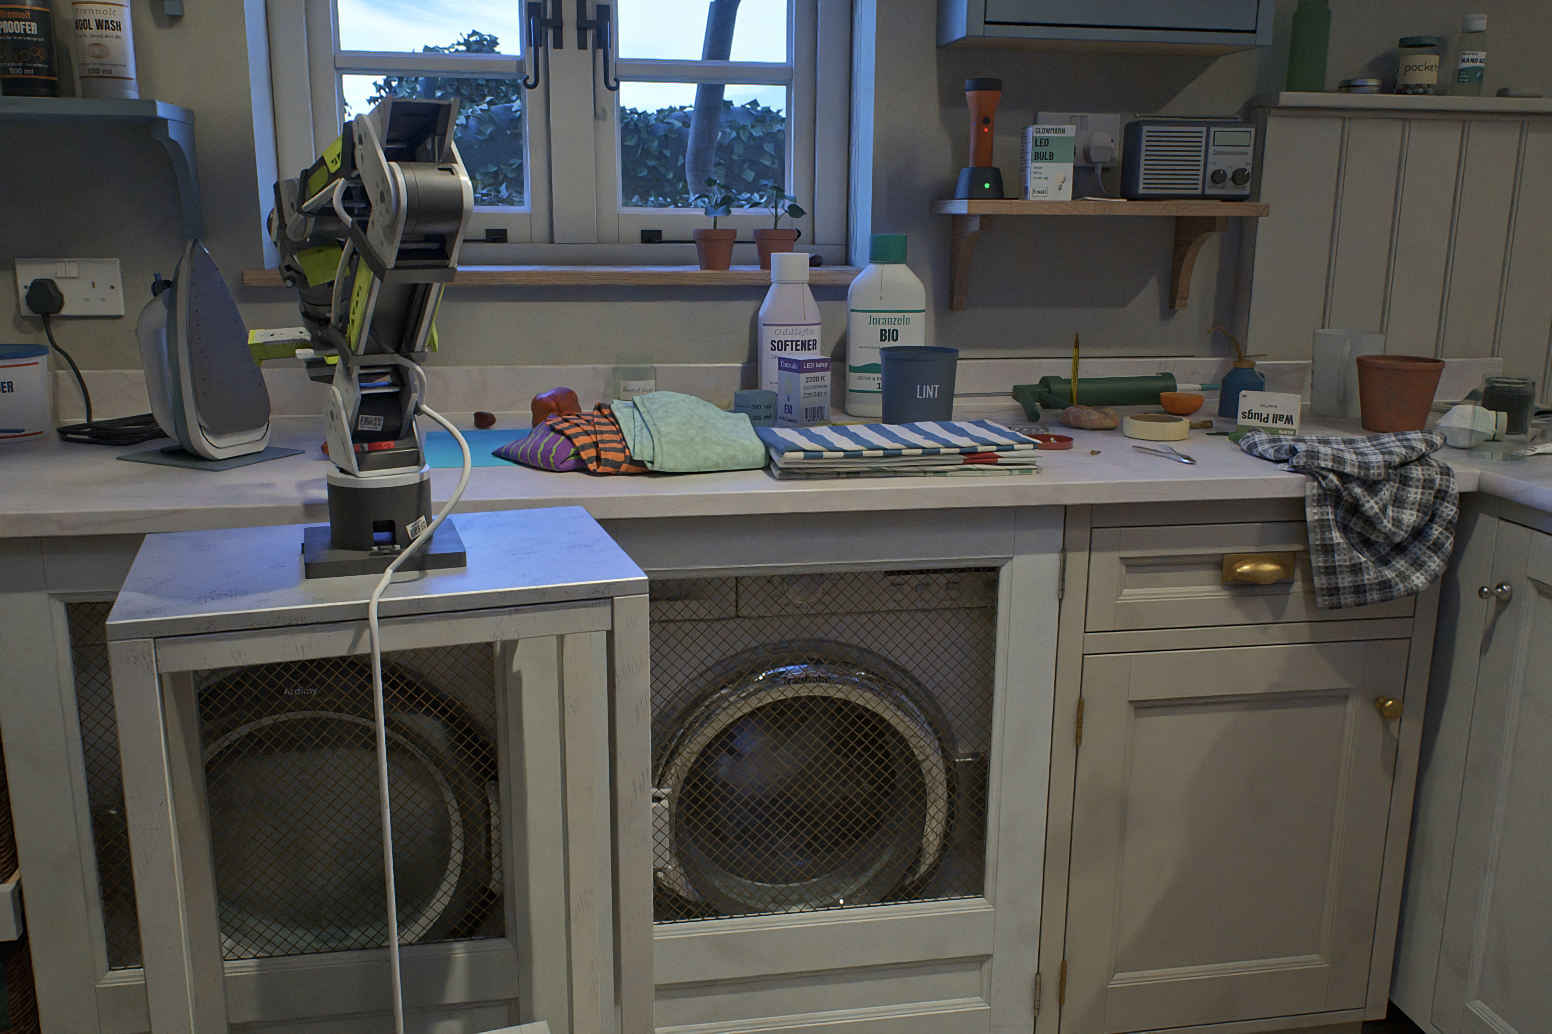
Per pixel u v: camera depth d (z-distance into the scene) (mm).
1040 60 2180
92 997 1587
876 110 2152
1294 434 1963
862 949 1755
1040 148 2024
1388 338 2337
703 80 2296
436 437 1896
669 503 1547
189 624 1079
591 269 2116
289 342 1368
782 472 1628
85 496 1502
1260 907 1862
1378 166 2261
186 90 1970
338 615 1117
